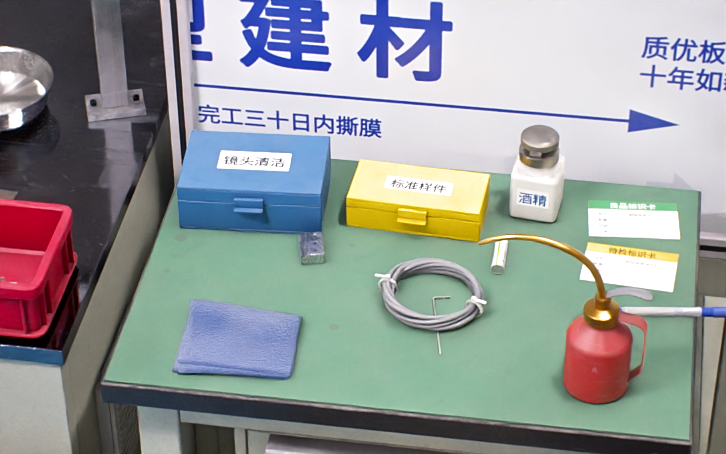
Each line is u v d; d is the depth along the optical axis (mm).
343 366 2058
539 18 2233
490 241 1952
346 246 2214
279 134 2283
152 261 2195
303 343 2086
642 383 2035
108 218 2256
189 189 2207
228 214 2223
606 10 2213
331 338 2092
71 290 2156
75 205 2275
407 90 2319
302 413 2024
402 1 2247
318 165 2236
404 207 2210
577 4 2214
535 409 2006
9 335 2084
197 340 2080
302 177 2218
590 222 2245
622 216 2253
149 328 2106
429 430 2011
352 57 2303
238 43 2316
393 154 2378
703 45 2222
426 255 2201
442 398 2019
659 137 2305
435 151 2366
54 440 2167
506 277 2170
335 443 2099
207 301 2107
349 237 2227
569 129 2318
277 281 2167
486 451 2058
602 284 1953
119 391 2045
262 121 2378
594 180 2356
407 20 2261
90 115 2400
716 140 2296
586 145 2328
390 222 2227
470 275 2144
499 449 2054
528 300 2139
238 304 2137
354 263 2190
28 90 2438
